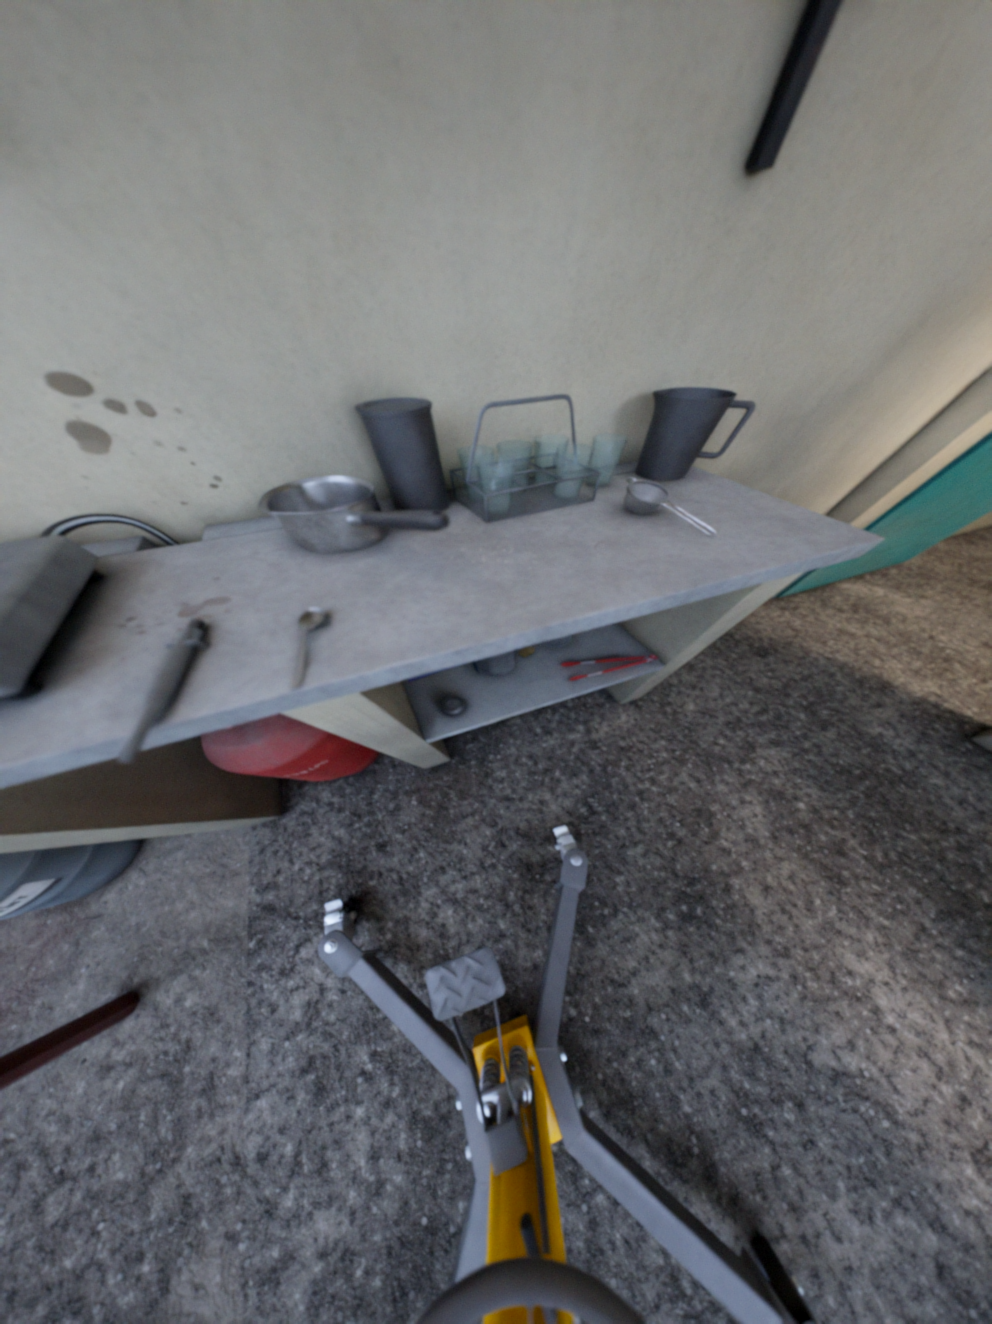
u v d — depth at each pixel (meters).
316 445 0.442
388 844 0.881
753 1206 0.524
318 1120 0.586
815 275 0.458
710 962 0.716
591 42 0.259
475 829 0.902
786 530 0.446
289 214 0.282
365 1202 0.532
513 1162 0.420
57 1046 0.564
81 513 0.423
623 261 0.379
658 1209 0.476
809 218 0.400
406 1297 0.481
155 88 0.223
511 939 0.747
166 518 0.460
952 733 1.071
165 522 0.465
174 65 0.219
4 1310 0.480
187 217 0.268
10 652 0.263
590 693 1.203
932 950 0.722
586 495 0.526
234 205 0.270
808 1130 0.571
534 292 0.378
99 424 0.357
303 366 0.369
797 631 1.402
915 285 0.517
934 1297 0.475
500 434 0.510
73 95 0.217
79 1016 0.677
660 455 0.532
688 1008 0.670
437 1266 0.496
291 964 0.725
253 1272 0.495
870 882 0.807
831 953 0.722
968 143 0.387
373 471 0.497
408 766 1.027
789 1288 0.449
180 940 0.755
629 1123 0.579
